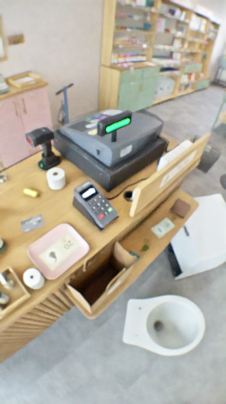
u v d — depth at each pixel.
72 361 1.032
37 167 0.866
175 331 1.030
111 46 2.113
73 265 0.596
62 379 0.941
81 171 0.868
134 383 0.955
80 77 2.362
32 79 1.728
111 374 0.993
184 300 1.010
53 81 2.124
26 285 0.537
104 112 0.948
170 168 0.701
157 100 3.469
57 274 0.560
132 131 0.766
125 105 2.809
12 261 0.580
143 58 2.707
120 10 1.934
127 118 0.659
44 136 0.729
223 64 4.706
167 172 0.703
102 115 0.911
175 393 0.895
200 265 1.220
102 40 2.135
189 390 0.902
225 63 4.640
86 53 2.150
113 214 0.672
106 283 0.789
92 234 0.674
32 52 1.679
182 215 1.028
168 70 3.167
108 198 0.773
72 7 1.553
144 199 0.694
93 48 2.161
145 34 2.524
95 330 1.188
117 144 0.698
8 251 0.601
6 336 0.632
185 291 1.404
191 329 0.977
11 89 1.567
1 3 1.068
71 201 0.757
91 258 0.633
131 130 0.770
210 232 1.217
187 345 0.850
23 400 0.790
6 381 0.860
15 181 0.802
